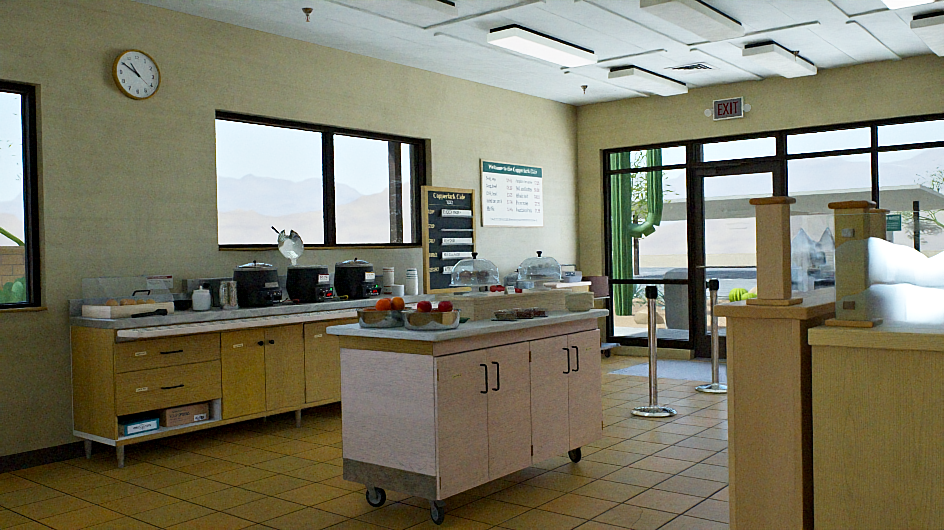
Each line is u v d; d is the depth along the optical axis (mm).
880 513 2589
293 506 4103
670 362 8957
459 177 8227
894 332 2517
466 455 3818
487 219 8548
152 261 5628
